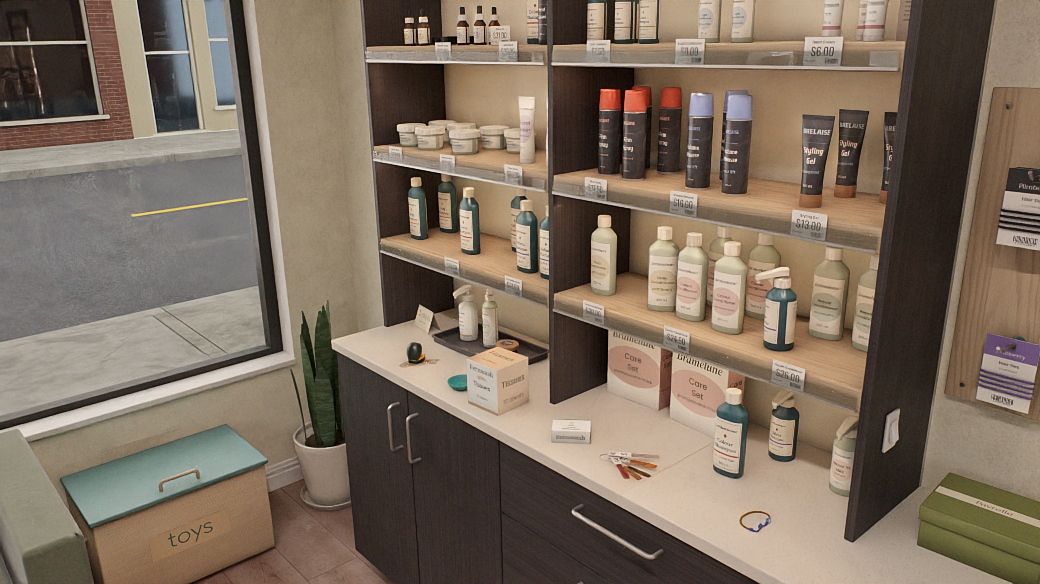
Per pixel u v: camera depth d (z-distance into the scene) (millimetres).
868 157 1562
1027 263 1387
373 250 3139
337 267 3251
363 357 2362
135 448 2867
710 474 1695
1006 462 1501
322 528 3005
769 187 1651
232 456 2781
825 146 1416
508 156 2155
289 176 3026
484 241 2446
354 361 2433
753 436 1851
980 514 1392
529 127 1998
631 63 1605
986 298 1450
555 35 1759
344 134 3114
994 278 1433
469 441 2037
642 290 1947
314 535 2964
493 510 2022
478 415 1982
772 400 1696
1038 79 1329
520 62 1838
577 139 1875
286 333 3217
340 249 3242
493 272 2122
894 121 1442
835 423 1744
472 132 2187
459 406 2033
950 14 1241
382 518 2523
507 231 2461
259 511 2797
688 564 1537
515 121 2323
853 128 1501
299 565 2796
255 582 2713
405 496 2371
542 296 1972
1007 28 1347
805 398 1787
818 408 1768
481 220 2549
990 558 1360
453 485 2145
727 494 1621
